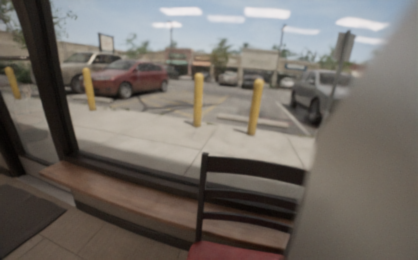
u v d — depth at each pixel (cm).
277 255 53.0
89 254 79.8
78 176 80.9
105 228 97.2
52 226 90.2
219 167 50.2
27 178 125.4
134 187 79.6
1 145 111.3
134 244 90.7
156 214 65.7
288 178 48.1
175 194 79.2
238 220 54.8
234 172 50.8
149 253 87.0
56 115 82.8
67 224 94.0
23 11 60.5
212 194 52.3
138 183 82.4
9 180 120.0
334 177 5.0
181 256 88.1
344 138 5.4
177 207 70.8
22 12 60.8
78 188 72.7
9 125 109.7
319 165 7.0
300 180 47.0
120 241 90.8
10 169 121.0
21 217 90.8
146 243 92.5
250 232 61.9
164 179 82.7
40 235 83.2
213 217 54.8
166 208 69.5
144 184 81.6
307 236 5.1
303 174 46.0
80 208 104.8
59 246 80.0
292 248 5.8
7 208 95.0
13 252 72.8
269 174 49.4
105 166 86.9
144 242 92.9
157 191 79.0
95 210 99.6
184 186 79.3
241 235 60.4
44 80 73.2
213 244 55.6
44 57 70.9
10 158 117.8
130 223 94.4
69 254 77.3
